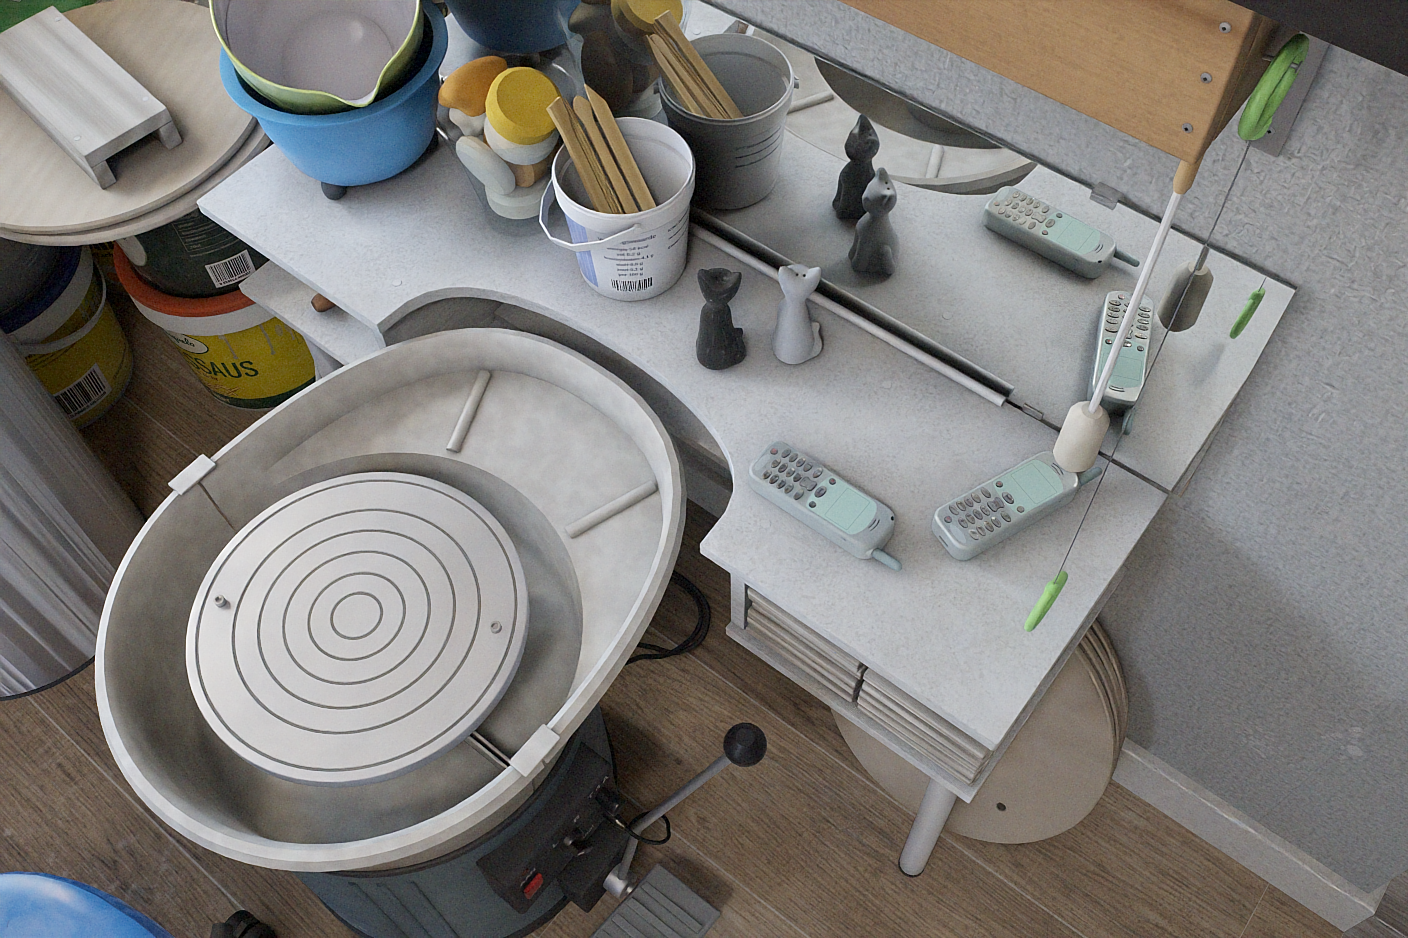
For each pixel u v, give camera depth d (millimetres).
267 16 1263
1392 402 885
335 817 1127
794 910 1445
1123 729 1324
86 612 1580
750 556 1070
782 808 1511
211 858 1492
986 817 1435
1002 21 572
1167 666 1302
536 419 1245
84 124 1327
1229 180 847
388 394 1262
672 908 1333
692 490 1727
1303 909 1429
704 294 1109
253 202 1316
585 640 1119
